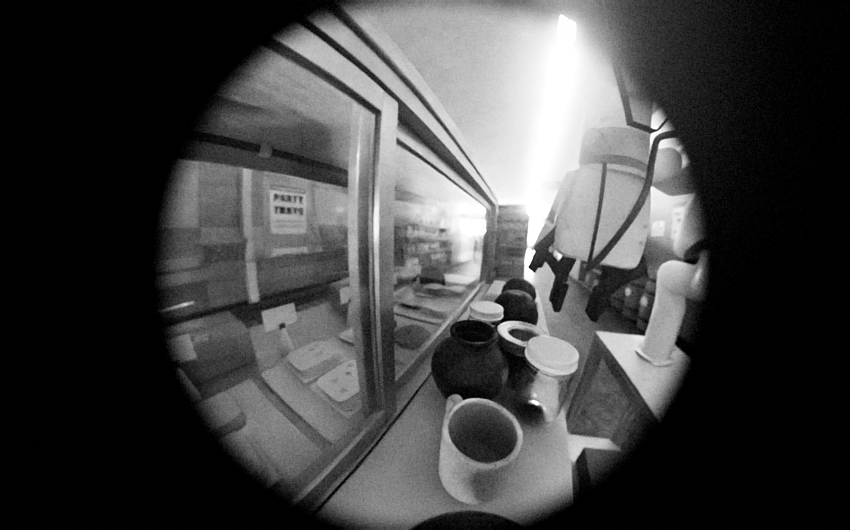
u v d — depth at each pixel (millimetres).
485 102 2604
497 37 1425
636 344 516
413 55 1760
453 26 1349
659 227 2016
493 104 2631
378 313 216
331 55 112
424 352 396
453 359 269
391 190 210
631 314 2066
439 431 241
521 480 165
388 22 1302
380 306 215
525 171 5678
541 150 4052
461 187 510
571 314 2481
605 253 168
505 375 261
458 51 1677
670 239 1782
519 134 3478
